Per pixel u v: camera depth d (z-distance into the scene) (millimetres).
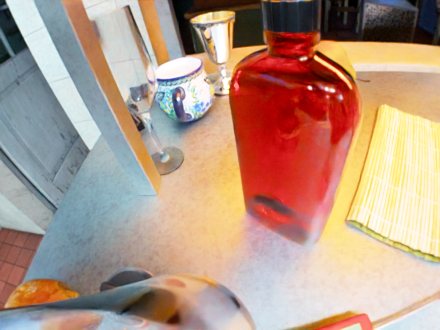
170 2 378
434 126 281
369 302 167
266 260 219
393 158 262
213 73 534
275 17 101
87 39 171
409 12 1392
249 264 220
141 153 267
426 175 231
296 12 95
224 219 262
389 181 241
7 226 1569
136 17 446
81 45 165
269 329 173
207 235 252
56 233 286
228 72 528
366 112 347
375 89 390
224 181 302
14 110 1266
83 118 664
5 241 1510
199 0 1497
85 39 169
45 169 1534
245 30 1598
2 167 1160
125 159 259
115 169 358
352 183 260
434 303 145
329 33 3374
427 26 3275
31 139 1412
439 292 149
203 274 221
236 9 1483
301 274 202
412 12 1378
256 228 247
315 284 192
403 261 182
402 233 195
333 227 228
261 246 231
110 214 295
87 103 206
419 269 171
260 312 185
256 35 1617
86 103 206
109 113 213
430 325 134
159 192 308
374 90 388
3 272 1301
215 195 289
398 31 1551
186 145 366
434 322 134
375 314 158
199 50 1749
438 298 140
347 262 199
